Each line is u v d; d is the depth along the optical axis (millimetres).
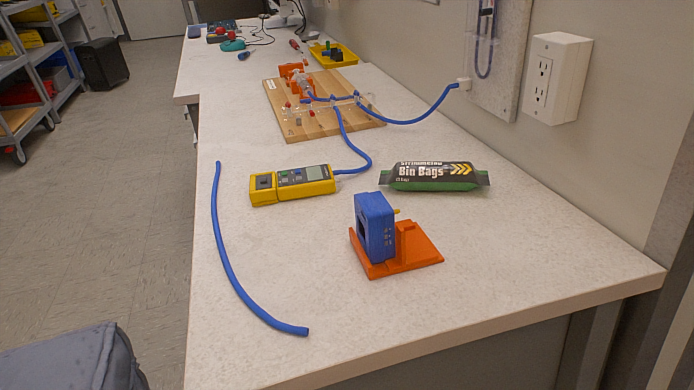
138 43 6228
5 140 2783
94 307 1705
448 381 682
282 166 907
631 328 648
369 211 563
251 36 2236
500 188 762
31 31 3872
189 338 532
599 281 557
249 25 2514
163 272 1845
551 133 718
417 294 560
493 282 568
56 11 4257
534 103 673
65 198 2476
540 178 769
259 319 547
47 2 4196
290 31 2274
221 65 1767
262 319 546
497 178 792
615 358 694
